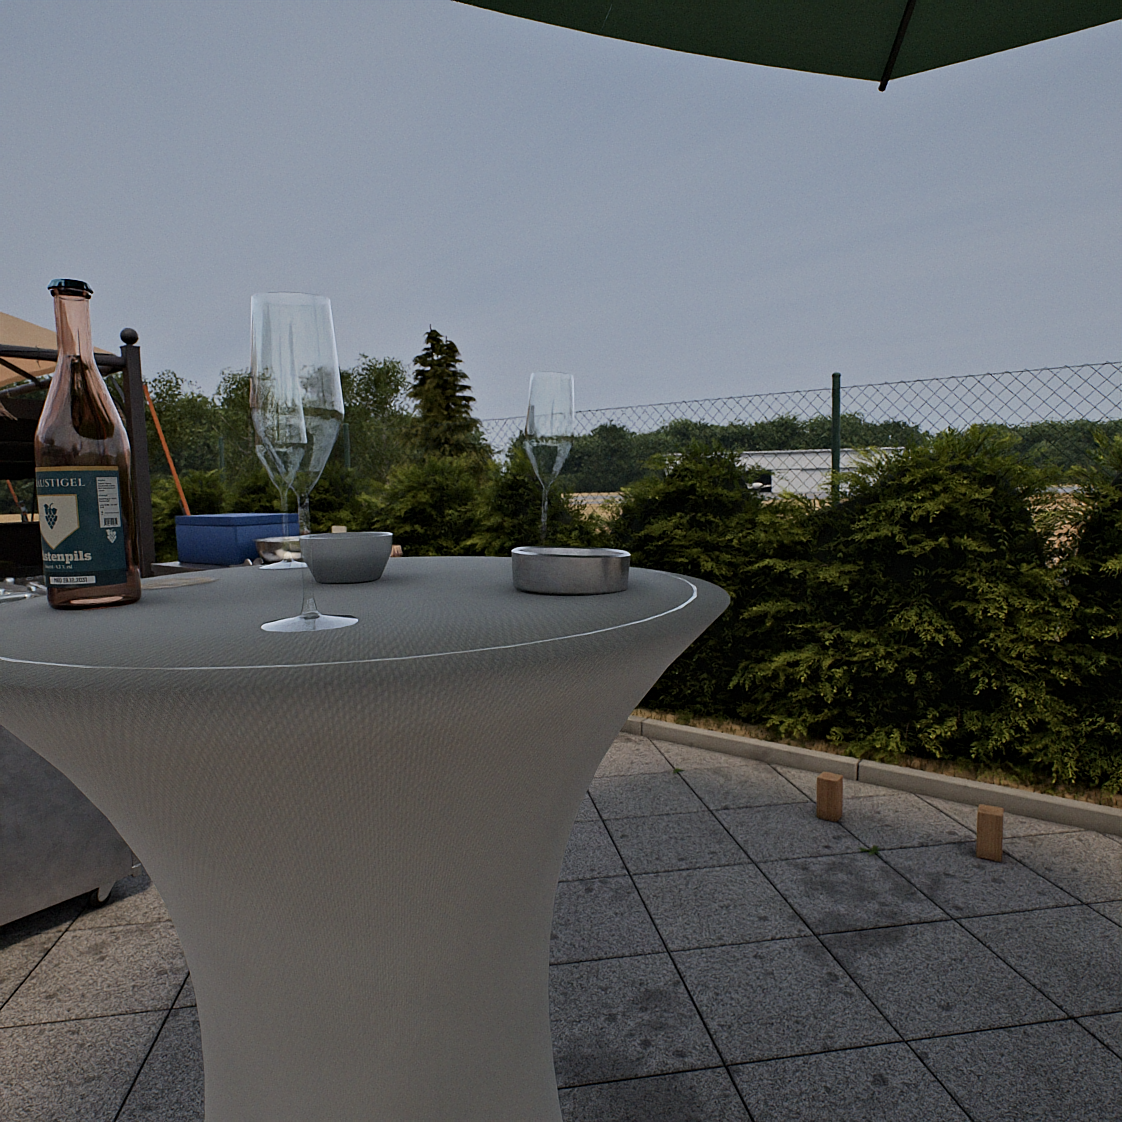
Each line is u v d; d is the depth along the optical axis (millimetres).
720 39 1652
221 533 4140
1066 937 2021
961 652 3205
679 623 573
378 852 557
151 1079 1603
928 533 3257
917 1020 1726
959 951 1972
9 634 546
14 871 2052
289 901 573
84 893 2356
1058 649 2924
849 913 2154
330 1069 630
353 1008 616
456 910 622
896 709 3367
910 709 3338
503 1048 731
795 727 3769
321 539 732
